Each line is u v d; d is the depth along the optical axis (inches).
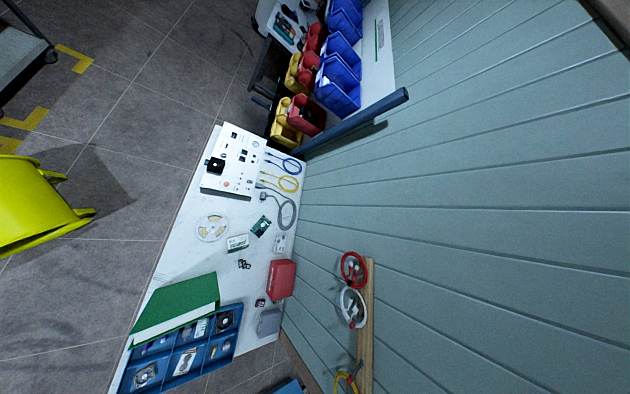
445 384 11.04
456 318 11.68
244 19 71.77
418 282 14.29
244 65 67.71
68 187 33.17
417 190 16.83
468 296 11.58
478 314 10.88
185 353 19.49
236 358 47.81
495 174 12.37
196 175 23.86
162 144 45.18
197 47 56.05
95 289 33.19
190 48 54.43
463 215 13.23
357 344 15.86
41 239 28.38
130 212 38.75
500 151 12.54
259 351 52.39
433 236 14.48
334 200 27.27
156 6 49.60
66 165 33.46
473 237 12.34
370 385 14.08
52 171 32.12
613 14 9.51
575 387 7.46
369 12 30.62
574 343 7.86
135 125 42.01
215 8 63.14
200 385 41.32
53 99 33.62
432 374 11.73
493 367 9.67
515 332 9.45
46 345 28.13
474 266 11.81
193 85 53.17
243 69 67.06
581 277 8.31
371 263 17.57
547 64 11.73
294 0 51.40
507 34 14.32
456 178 14.37
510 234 10.87
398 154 20.03
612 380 6.82
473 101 15.08
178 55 51.61
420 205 16.16
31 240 27.50
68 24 36.65
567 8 11.59
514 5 14.52
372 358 14.91
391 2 31.40
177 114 48.80
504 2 15.23
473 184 13.28
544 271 9.33
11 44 27.70
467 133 14.71
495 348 9.85
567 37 11.24
